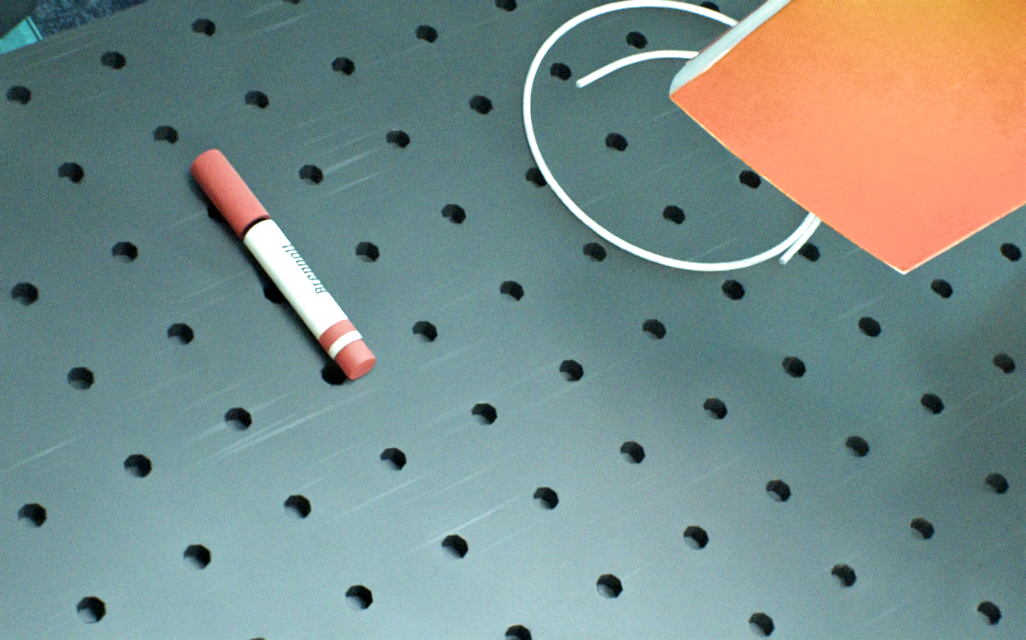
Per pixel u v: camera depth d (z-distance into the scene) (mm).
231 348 1029
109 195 1058
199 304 1037
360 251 1086
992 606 1057
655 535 1030
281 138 1100
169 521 974
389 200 1096
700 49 1200
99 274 1033
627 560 1019
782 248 1136
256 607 962
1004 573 1065
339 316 1032
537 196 1120
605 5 1201
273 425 1012
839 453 1080
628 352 1082
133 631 942
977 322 1145
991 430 1110
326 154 1102
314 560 981
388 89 1133
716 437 1067
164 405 1004
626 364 1078
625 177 1140
